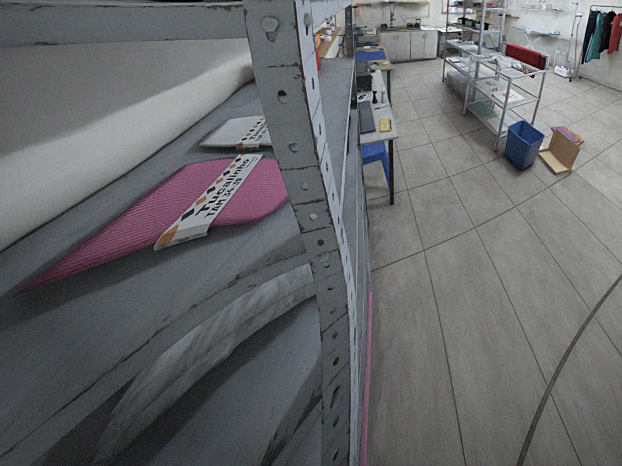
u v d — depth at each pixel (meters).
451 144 1.695
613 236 0.886
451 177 1.335
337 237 0.155
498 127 1.674
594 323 0.673
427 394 0.558
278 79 0.112
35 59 0.174
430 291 0.708
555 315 0.672
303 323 0.227
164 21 0.087
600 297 0.720
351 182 0.450
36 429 0.113
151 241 0.150
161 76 0.259
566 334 0.647
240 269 0.137
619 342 0.658
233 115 0.345
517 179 1.271
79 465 0.204
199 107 0.326
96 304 0.135
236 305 0.223
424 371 0.578
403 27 4.277
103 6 0.079
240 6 0.099
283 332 0.223
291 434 0.190
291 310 0.235
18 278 0.155
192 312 0.126
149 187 0.196
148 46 0.243
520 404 0.563
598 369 0.617
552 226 0.929
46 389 0.118
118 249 0.149
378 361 0.588
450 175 1.354
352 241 0.313
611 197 1.062
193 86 0.317
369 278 0.679
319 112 0.148
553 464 0.532
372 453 0.520
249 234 0.158
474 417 0.546
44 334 0.132
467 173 1.365
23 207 0.177
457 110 2.260
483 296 0.696
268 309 0.230
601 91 2.511
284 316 0.231
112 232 0.158
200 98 0.331
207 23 0.094
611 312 0.698
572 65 3.248
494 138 1.748
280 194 0.193
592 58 2.615
